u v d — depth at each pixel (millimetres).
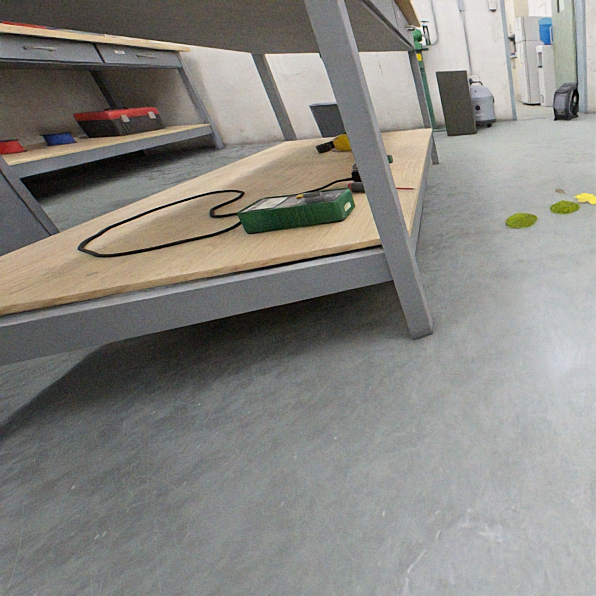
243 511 438
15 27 1668
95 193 1872
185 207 875
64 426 562
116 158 2732
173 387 627
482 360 655
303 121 3335
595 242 1086
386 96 3514
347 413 562
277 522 426
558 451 491
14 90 2168
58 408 595
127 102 2848
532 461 480
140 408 588
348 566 384
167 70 2864
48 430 556
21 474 493
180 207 876
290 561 390
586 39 4050
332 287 622
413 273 659
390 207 598
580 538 398
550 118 4099
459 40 3569
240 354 697
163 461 502
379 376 630
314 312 816
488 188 1657
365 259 625
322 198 735
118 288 535
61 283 547
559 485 450
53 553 406
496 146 2630
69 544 414
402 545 399
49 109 2338
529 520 416
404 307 679
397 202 616
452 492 448
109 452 518
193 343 733
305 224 717
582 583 363
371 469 479
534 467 472
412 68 1923
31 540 419
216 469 488
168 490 465
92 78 2665
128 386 633
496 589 361
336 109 2102
